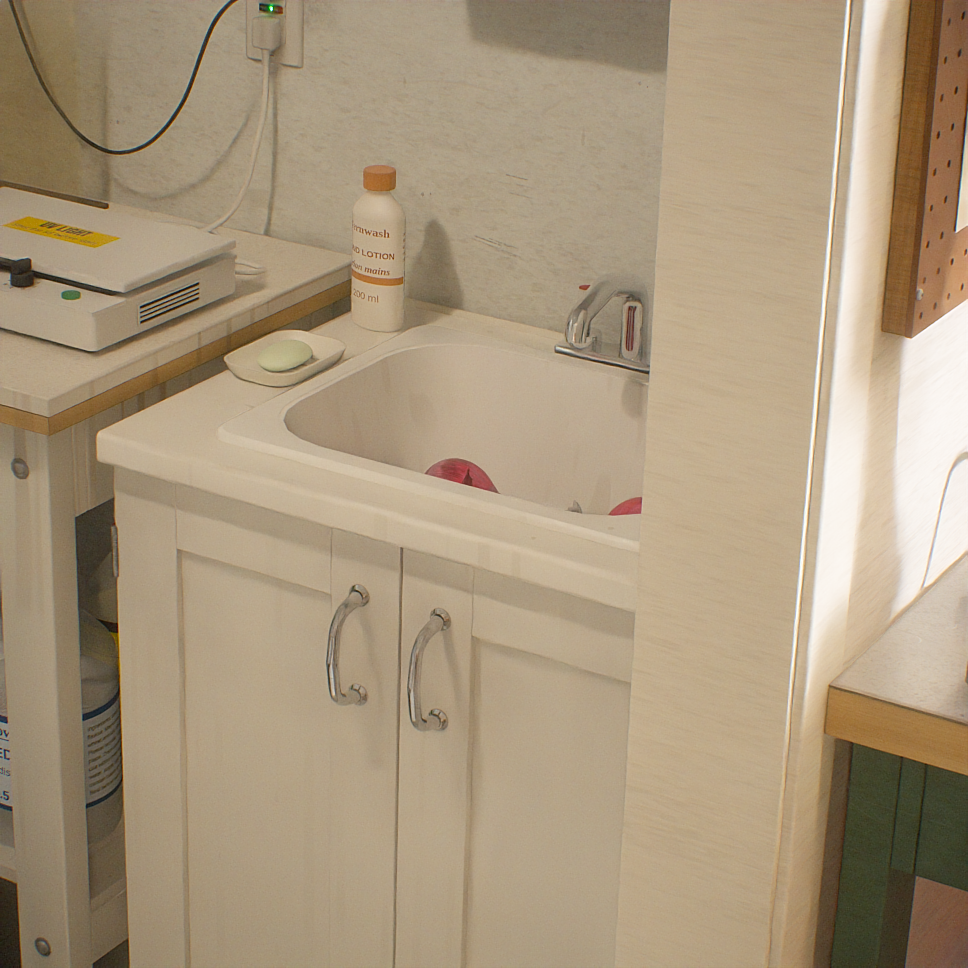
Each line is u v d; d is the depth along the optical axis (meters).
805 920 1.882
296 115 2.658
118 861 2.617
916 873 1.853
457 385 2.518
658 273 1.719
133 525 2.339
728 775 1.821
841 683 1.804
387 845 2.303
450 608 2.178
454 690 2.205
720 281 1.696
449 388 2.517
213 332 2.455
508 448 2.511
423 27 2.542
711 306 1.706
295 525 2.238
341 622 2.200
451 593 2.172
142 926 2.508
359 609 2.231
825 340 1.677
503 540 2.110
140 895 2.495
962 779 1.808
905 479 1.881
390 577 2.201
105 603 2.808
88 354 2.367
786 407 1.701
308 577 2.250
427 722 2.200
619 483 2.455
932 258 1.754
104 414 2.388
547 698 2.165
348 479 2.217
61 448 2.342
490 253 2.588
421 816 2.271
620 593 2.057
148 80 2.744
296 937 2.413
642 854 1.884
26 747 2.466
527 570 2.098
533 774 2.200
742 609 1.770
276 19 2.614
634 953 1.918
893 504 1.871
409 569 2.188
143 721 2.414
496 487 2.520
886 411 1.814
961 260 1.806
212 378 2.432
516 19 2.484
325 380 2.412
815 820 1.850
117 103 2.776
